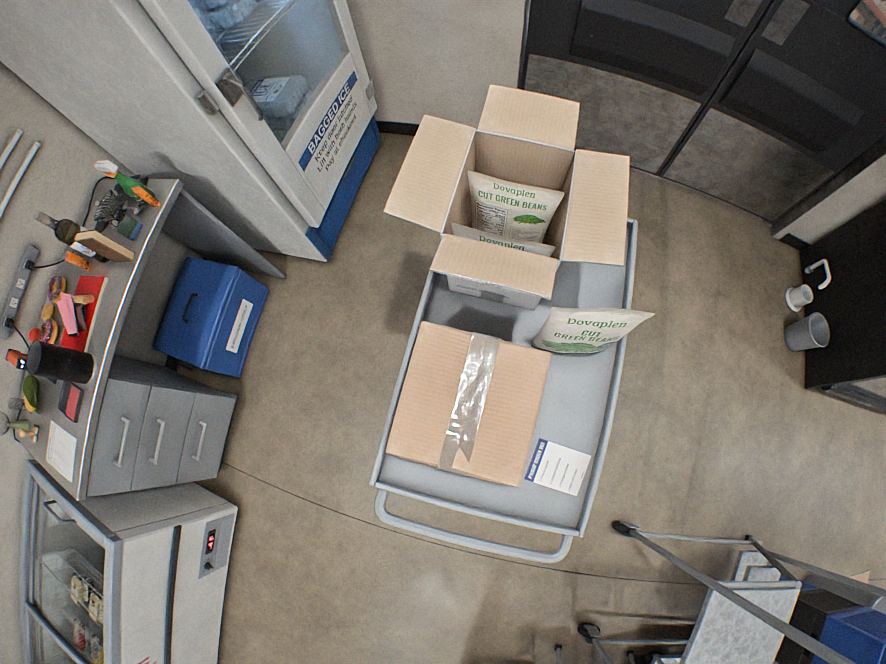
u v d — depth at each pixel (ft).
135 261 2.802
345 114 4.457
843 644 2.032
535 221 2.148
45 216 1.976
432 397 1.948
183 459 4.017
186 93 2.143
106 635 2.135
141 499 3.531
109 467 2.762
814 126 3.132
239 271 4.918
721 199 5.634
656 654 4.022
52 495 2.508
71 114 2.297
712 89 3.623
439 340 2.015
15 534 2.400
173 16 1.525
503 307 2.535
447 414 1.923
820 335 4.567
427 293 2.489
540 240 2.398
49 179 2.483
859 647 1.817
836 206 3.975
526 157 2.039
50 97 1.977
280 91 4.293
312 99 3.722
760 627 2.129
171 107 2.300
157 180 3.027
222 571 4.414
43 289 2.796
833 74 2.364
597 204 1.714
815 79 2.583
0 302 2.234
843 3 1.593
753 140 4.053
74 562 3.105
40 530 2.599
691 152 4.923
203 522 3.938
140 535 2.807
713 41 2.906
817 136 3.238
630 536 4.255
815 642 1.119
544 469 2.277
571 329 1.906
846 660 0.871
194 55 1.881
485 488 2.278
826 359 4.405
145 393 3.247
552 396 2.383
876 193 3.226
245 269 5.870
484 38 3.945
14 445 2.526
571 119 1.803
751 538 4.232
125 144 2.922
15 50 1.298
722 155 4.657
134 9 1.324
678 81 3.732
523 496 2.251
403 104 5.605
